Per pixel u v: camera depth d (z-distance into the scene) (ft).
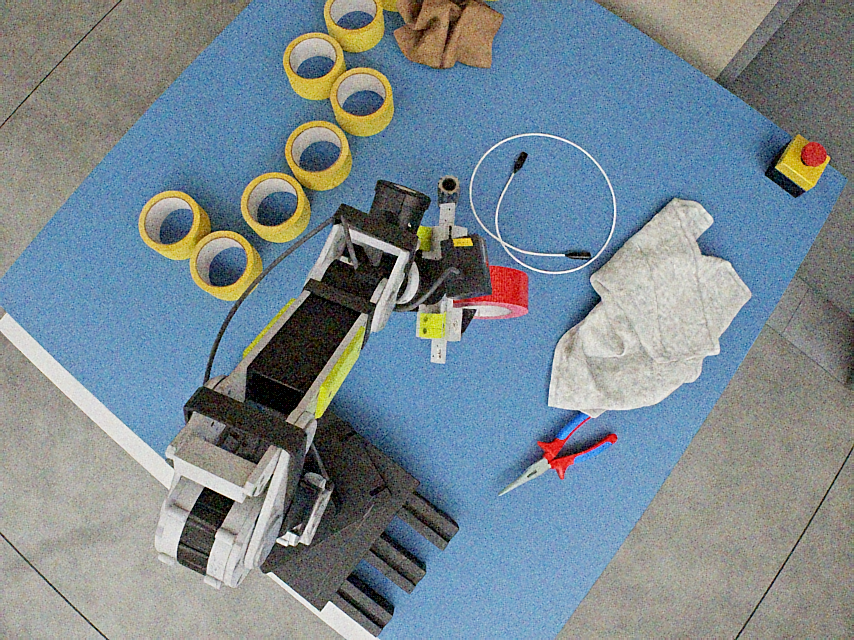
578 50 3.166
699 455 5.302
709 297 2.857
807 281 5.548
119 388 2.817
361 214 1.836
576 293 2.906
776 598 5.049
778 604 5.038
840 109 3.706
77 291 2.909
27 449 5.305
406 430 2.782
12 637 4.969
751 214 2.988
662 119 3.088
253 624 5.025
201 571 1.285
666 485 5.253
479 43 3.061
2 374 5.440
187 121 3.086
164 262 2.937
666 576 5.099
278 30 3.191
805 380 5.430
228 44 3.176
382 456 2.611
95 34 6.154
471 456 2.759
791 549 5.132
